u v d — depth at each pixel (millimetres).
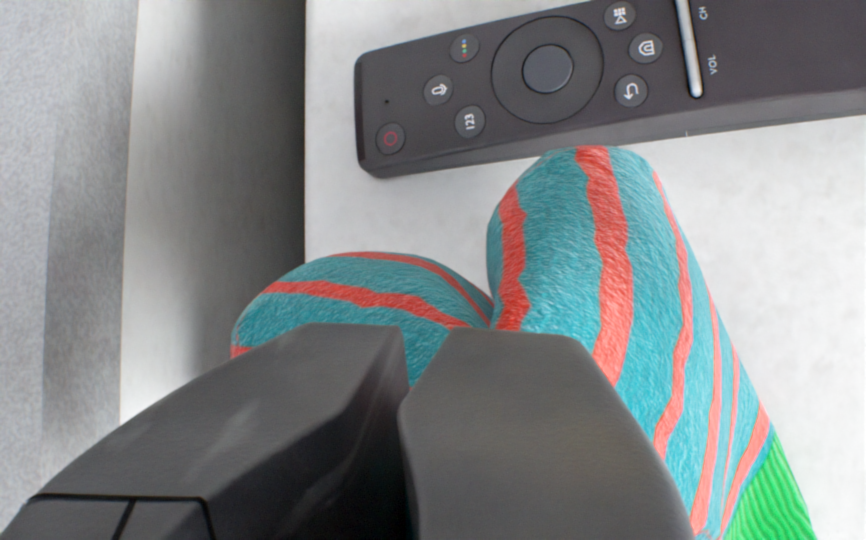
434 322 187
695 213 290
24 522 101
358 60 313
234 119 400
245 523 110
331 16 332
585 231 211
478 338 136
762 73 270
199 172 368
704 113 276
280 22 455
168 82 350
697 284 228
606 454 108
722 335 244
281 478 114
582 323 187
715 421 216
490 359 130
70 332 274
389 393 140
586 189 228
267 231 421
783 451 260
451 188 309
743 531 254
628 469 105
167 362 333
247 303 397
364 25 328
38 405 258
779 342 276
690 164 293
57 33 283
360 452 127
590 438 111
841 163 282
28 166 275
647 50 279
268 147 430
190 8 370
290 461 114
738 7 275
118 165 306
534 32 292
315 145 323
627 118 279
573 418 116
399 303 196
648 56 279
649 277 209
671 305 209
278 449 112
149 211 331
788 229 282
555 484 103
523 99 289
